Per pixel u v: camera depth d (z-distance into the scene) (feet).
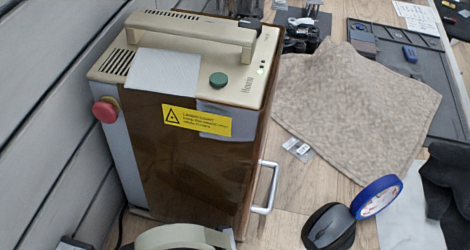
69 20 1.161
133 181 1.697
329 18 3.442
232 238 1.614
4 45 0.894
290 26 2.965
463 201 1.890
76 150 1.408
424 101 2.640
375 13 3.598
